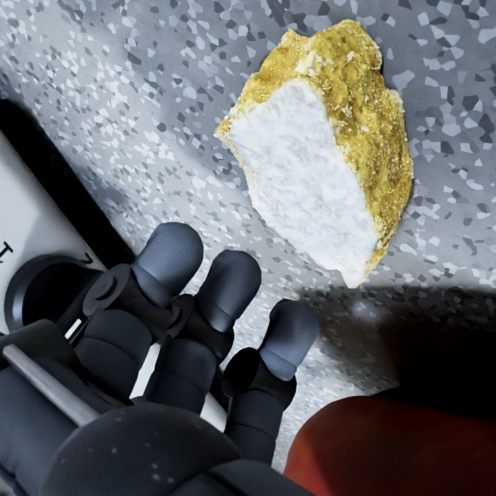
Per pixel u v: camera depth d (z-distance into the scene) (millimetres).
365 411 135
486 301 122
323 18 90
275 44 100
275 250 151
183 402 95
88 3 115
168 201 160
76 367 61
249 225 148
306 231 102
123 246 199
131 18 112
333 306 157
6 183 148
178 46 112
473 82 85
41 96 152
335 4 87
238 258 109
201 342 104
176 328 103
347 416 137
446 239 114
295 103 80
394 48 88
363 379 182
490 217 104
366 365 173
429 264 123
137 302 91
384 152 90
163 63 118
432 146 99
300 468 133
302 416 238
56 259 155
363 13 86
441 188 105
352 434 129
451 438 112
